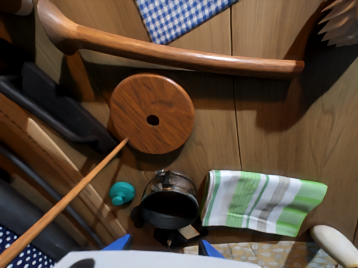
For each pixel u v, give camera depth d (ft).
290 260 1.403
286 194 0.975
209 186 0.937
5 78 0.633
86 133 0.812
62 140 0.906
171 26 0.623
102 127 0.820
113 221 1.243
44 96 0.726
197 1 0.590
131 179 1.047
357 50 0.664
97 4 0.611
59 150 0.924
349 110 0.772
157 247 1.443
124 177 1.039
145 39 0.648
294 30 0.629
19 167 0.954
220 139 0.867
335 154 0.888
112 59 0.689
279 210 1.071
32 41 0.682
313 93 0.736
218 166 0.965
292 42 0.645
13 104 0.797
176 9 0.601
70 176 1.016
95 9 0.618
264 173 0.977
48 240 1.089
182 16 0.609
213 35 0.634
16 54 0.669
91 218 1.256
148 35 0.640
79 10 0.623
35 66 0.701
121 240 0.289
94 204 1.147
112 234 1.322
